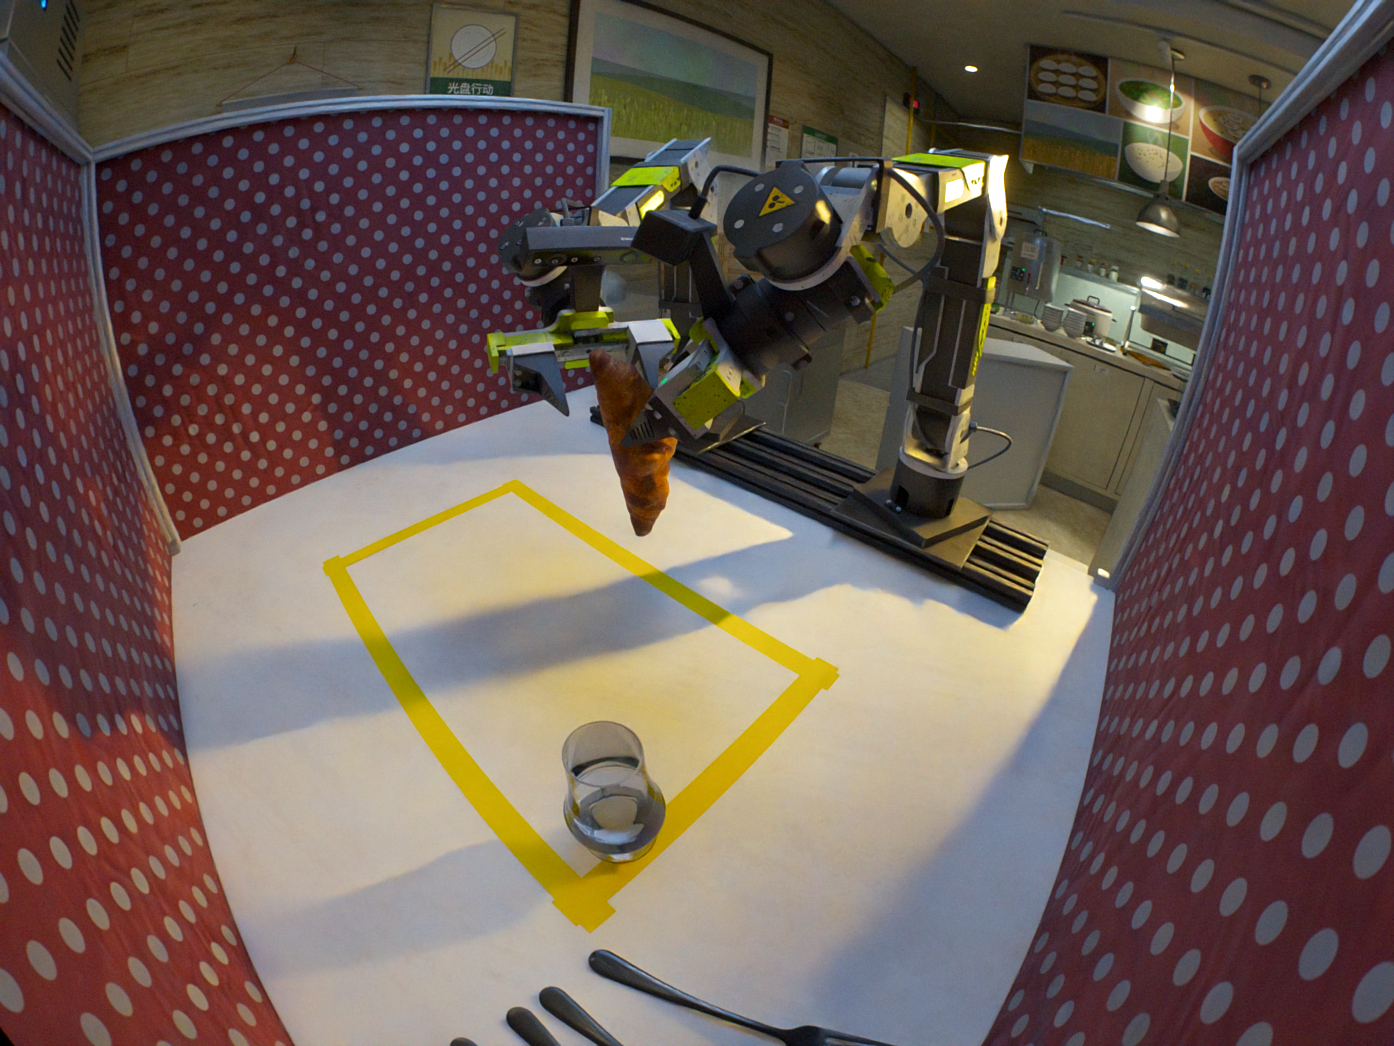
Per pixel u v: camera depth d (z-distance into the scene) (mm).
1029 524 2257
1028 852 315
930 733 430
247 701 363
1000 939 255
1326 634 121
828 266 285
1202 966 86
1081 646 523
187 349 478
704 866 320
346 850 276
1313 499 164
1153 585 442
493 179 775
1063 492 2580
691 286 749
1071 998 151
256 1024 116
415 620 505
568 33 1332
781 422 2209
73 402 250
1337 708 95
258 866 235
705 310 348
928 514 656
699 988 239
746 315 331
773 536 694
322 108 472
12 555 115
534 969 236
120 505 349
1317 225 166
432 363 845
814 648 523
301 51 751
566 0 1245
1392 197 75
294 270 576
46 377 190
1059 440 2467
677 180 587
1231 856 117
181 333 462
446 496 726
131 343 397
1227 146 1553
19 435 140
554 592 569
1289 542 182
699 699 459
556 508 718
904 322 4766
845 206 285
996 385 2021
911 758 407
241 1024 105
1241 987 60
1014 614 575
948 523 651
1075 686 470
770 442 895
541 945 253
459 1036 182
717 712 448
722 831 347
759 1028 210
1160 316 1959
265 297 555
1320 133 134
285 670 409
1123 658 443
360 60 901
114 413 382
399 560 588
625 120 1701
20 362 142
